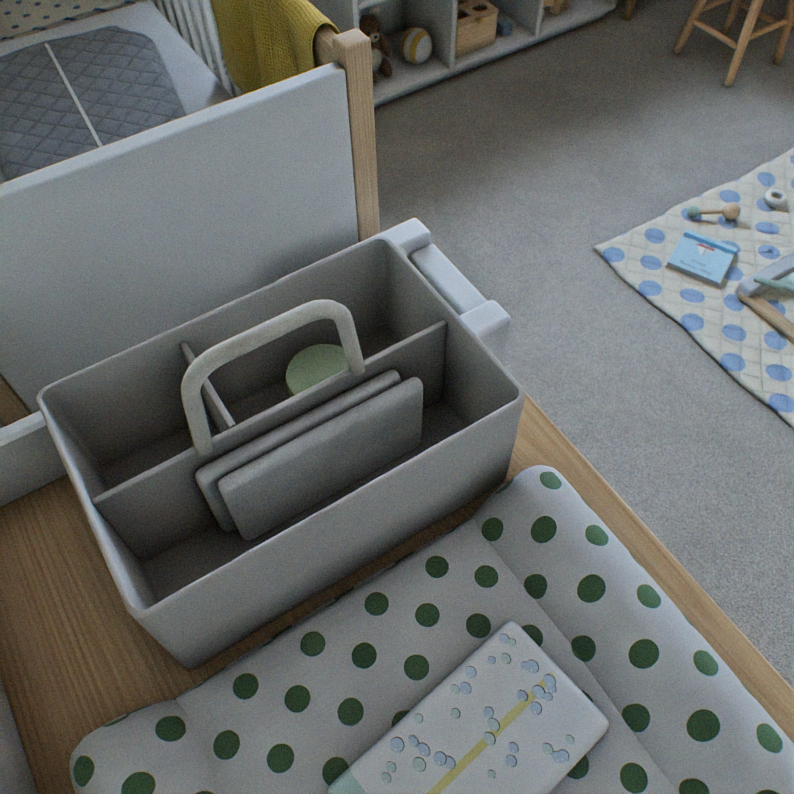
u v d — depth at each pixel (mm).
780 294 1963
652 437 1729
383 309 752
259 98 994
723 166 2269
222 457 580
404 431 658
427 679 568
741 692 527
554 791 524
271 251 1202
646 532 656
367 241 669
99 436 654
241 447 584
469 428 555
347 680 569
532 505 615
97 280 1053
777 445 1712
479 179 2251
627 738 543
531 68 2576
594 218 2148
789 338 1864
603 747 539
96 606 625
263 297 643
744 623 1482
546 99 2474
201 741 546
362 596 606
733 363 1829
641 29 2706
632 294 1980
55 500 682
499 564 620
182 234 1078
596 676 566
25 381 1113
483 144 2345
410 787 512
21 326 1038
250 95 998
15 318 1023
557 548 598
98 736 516
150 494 571
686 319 1910
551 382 1822
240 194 1084
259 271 1220
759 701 575
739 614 1493
